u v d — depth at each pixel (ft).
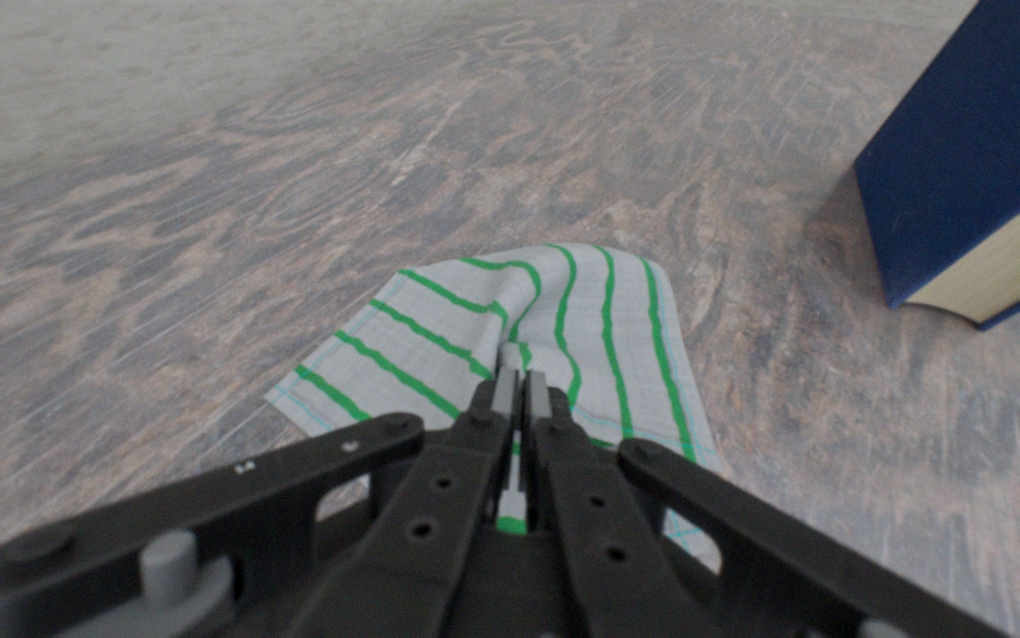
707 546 0.400
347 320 0.625
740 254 0.704
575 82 1.267
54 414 0.529
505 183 0.880
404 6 1.847
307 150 1.007
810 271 0.671
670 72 1.304
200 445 0.495
